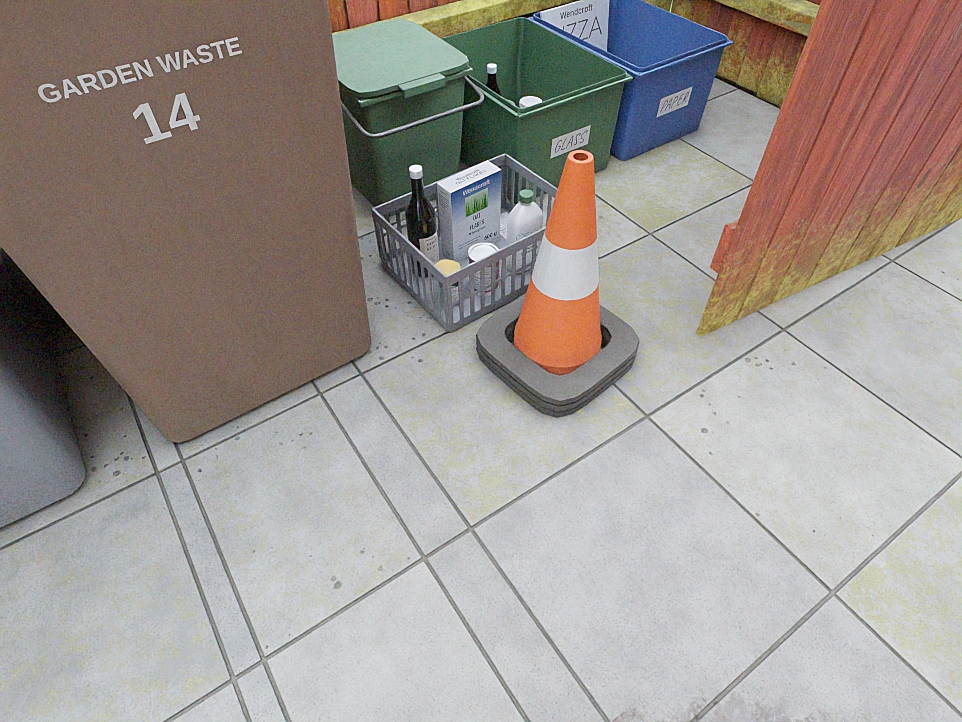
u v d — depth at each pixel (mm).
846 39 915
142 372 1056
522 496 1167
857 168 1194
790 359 1386
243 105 859
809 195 1175
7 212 772
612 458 1217
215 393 1191
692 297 1523
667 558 1081
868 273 1580
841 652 977
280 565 1075
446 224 1528
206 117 840
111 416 1289
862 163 1190
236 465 1209
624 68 1732
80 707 930
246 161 916
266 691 943
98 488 1177
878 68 1004
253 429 1266
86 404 1311
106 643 991
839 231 1344
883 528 1116
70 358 1398
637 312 1488
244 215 973
